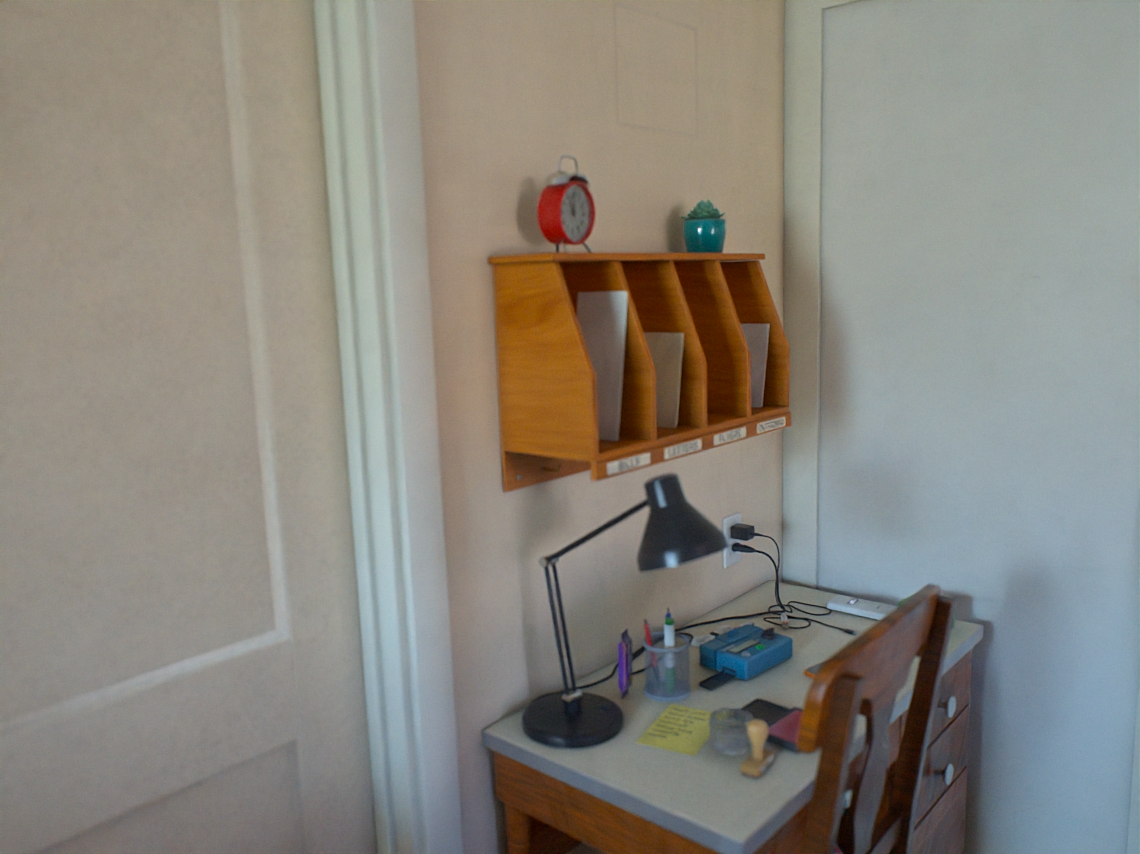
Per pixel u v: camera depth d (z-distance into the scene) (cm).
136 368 113.5
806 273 209.8
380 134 124.9
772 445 216.7
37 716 107.9
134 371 113.4
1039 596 187.2
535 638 159.2
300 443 130.4
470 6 136.5
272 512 128.8
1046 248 177.1
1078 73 169.3
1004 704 195.1
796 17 202.5
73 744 110.4
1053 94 172.5
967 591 196.9
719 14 185.4
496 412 147.5
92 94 107.1
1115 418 173.4
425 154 132.5
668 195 177.5
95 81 107.3
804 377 213.9
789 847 131.4
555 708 152.6
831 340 209.3
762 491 214.9
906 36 188.7
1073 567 182.1
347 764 141.3
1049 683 188.4
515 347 143.2
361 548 137.3
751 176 199.7
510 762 149.2
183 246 116.7
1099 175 169.4
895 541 206.1
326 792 138.7
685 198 181.9
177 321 116.9
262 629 129.7
